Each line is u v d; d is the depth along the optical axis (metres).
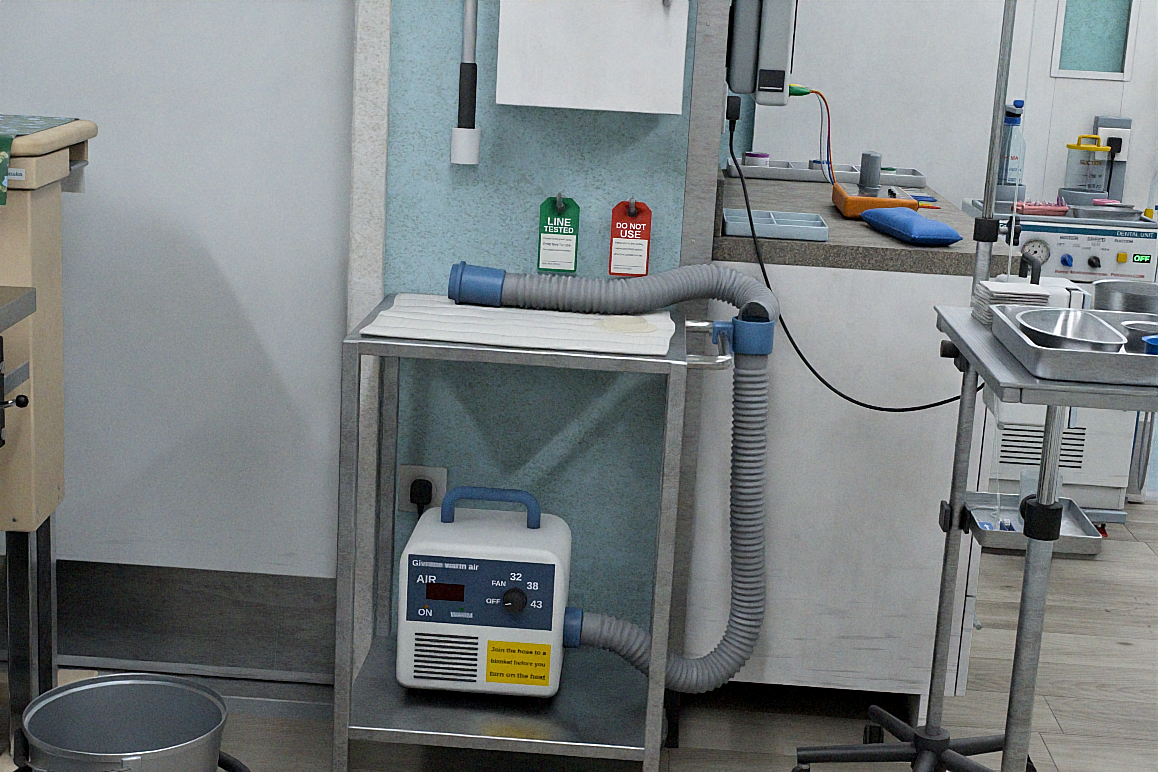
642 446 2.974
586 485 2.995
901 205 3.307
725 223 2.992
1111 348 1.842
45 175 2.521
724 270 2.861
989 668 3.548
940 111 4.628
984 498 2.886
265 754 2.968
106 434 3.176
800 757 2.877
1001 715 3.311
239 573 3.219
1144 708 3.384
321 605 3.224
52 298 2.629
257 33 3.002
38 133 2.556
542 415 2.972
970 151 4.647
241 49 3.009
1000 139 2.645
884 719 3.017
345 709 2.615
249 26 3.000
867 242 3.014
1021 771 2.371
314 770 2.918
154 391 3.153
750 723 3.209
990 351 1.976
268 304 3.106
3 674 2.993
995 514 2.852
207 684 3.243
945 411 3.014
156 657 3.265
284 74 3.015
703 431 3.045
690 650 3.135
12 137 2.457
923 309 2.977
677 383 2.477
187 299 3.112
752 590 2.835
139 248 3.096
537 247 2.909
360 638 3.063
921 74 4.610
